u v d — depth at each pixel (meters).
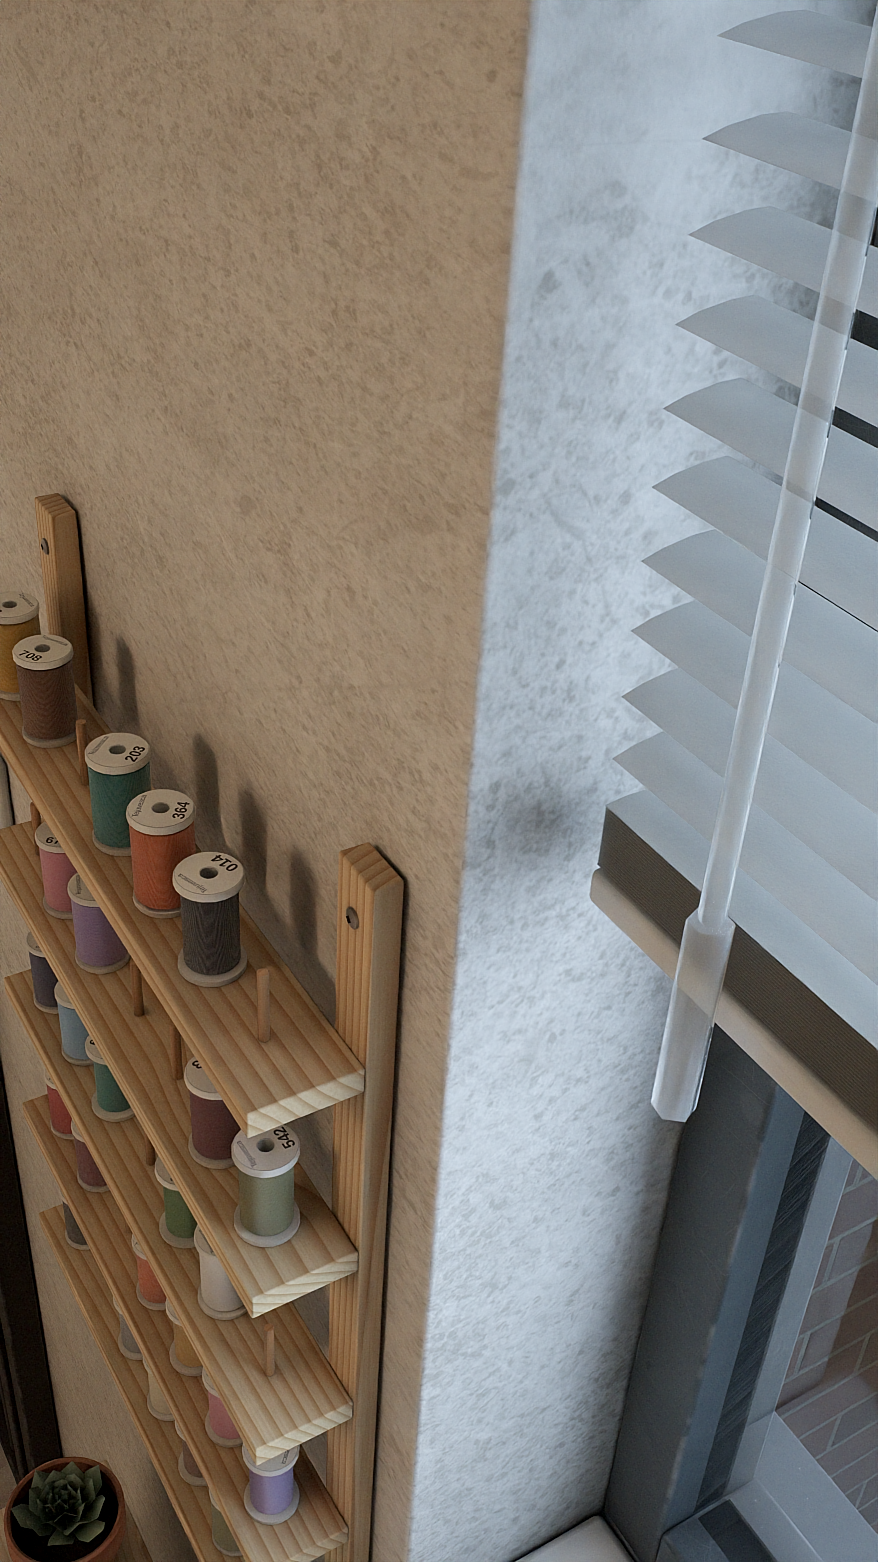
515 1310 0.627
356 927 0.509
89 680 0.753
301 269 0.451
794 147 0.335
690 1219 0.627
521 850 0.475
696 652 0.410
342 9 0.394
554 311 0.374
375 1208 0.587
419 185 0.384
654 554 0.410
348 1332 0.635
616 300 0.382
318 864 0.564
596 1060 0.560
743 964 0.418
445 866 0.474
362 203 0.411
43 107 0.604
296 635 0.526
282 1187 0.582
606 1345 0.688
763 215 0.362
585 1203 0.611
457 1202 0.562
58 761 0.680
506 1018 0.518
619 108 0.354
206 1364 0.670
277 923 0.620
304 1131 0.660
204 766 0.647
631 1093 0.585
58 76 0.581
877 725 0.381
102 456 0.655
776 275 0.405
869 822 0.384
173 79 0.493
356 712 0.500
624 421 0.405
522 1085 0.544
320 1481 0.730
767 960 0.408
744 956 0.416
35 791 0.663
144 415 0.598
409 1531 0.685
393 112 0.386
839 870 0.374
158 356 0.568
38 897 0.758
